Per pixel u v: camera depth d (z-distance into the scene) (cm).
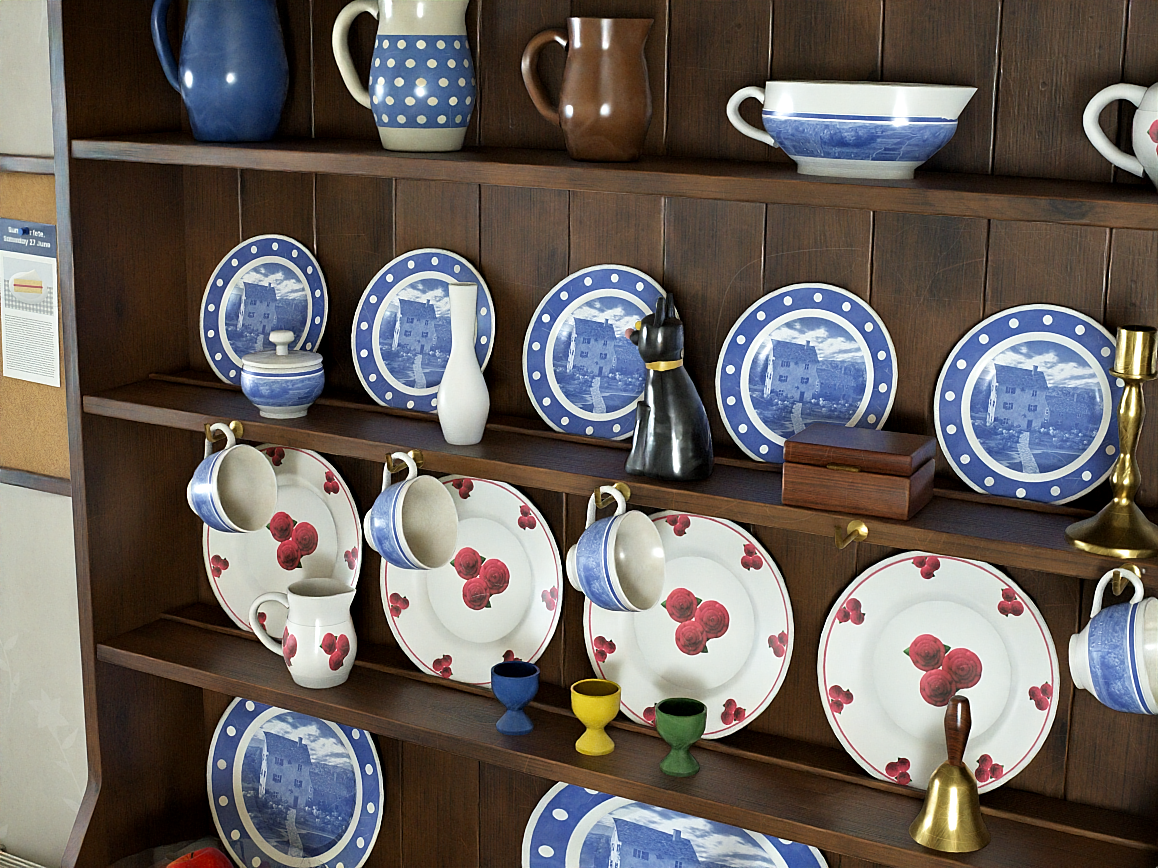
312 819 199.2
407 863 197.0
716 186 143.1
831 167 143.7
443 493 164.6
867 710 159.8
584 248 169.9
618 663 172.3
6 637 230.2
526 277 174.0
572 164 152.3
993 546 136.8
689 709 162.2
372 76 163.4
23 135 210.7
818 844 150.0
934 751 157.0
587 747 164.4
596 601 150.1
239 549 197.2
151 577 198.2
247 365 174.3
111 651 190.6
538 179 151.5
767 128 146.6
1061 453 146.7
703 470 153.2
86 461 187.1
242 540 197.3
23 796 234.8
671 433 152.0
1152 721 150.1
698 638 169.5
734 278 162.4
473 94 164.7
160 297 193.8
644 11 161.8
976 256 150.3
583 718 163.4
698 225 163.2
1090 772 153.9
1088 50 142.1
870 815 152.2
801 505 145.4
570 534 177.2
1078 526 136.7
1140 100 131.0
